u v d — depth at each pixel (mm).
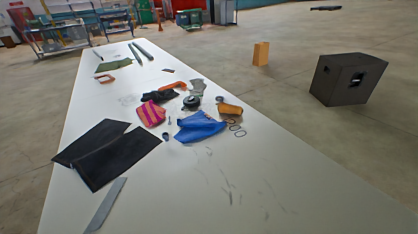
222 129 818
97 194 594
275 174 598
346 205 495
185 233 473
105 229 499
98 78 1528
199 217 504
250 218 490
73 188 622
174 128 856
